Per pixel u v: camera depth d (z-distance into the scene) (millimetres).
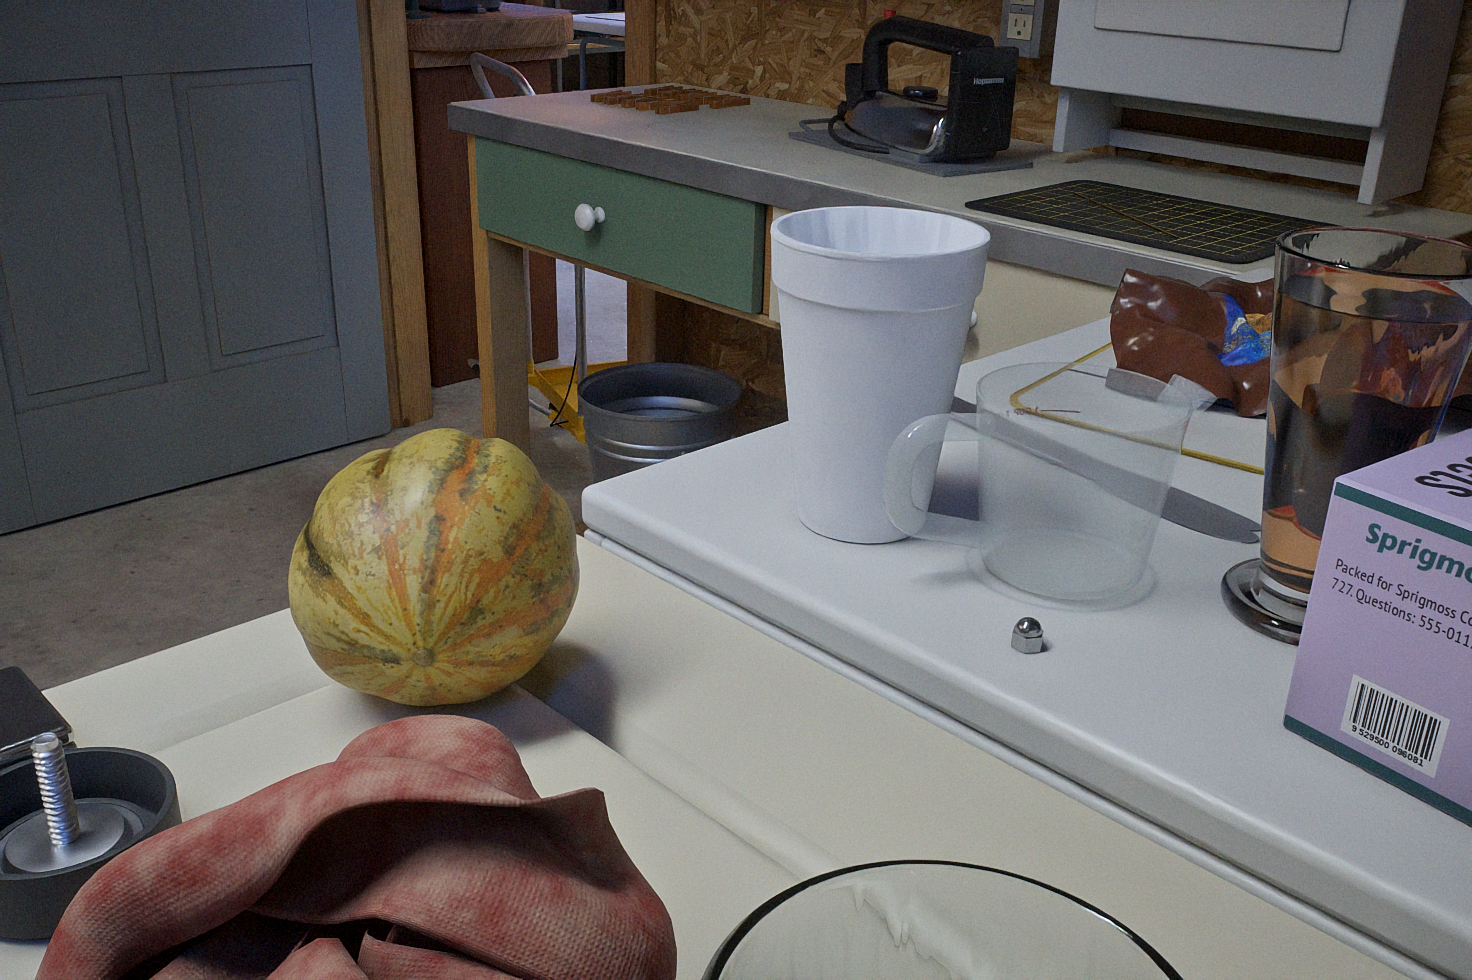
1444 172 1384
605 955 288
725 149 1609
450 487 433
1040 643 514
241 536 2665
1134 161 1607
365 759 300
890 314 542
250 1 2642
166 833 301
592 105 1913
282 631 516
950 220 596
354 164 2898
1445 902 391
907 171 1509
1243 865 432
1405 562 421
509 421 2092
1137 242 1211
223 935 309
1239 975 362
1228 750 459
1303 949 372
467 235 3405
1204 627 537
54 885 353
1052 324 1279
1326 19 1284
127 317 2667
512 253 2000
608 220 1723
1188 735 467
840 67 1921
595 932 289
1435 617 417
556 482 2949
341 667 433
